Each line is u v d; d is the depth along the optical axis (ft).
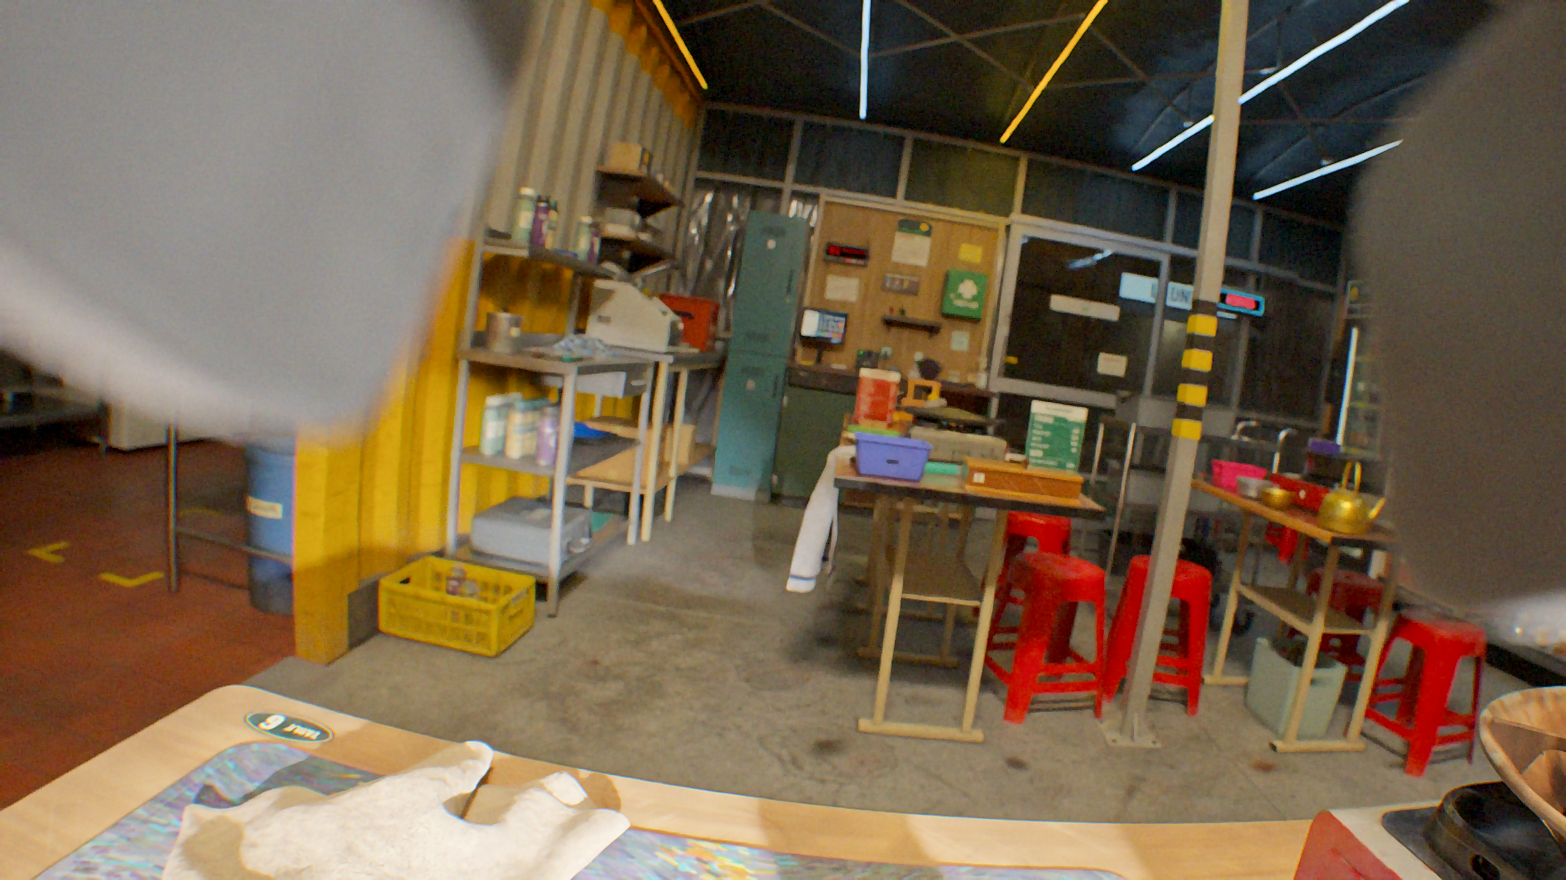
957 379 17.202
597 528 10.026
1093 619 11.190
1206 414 10.913
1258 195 17.374
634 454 11.735
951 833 1.346
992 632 8.340
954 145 17.515
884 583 8.471
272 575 6.139
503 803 1.072
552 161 9.468
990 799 5.845
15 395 7.704
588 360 8.892
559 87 9.221
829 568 6.925
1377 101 13.112
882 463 5.951
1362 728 7.890
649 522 11.480
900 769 6.143
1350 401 14.986
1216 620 11.859
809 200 17.294
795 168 17.202
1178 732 7.505
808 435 15.680
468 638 6.709
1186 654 8.974
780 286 15.714
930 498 5.835
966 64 14.194
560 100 9.305
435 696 5.665
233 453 11.202
